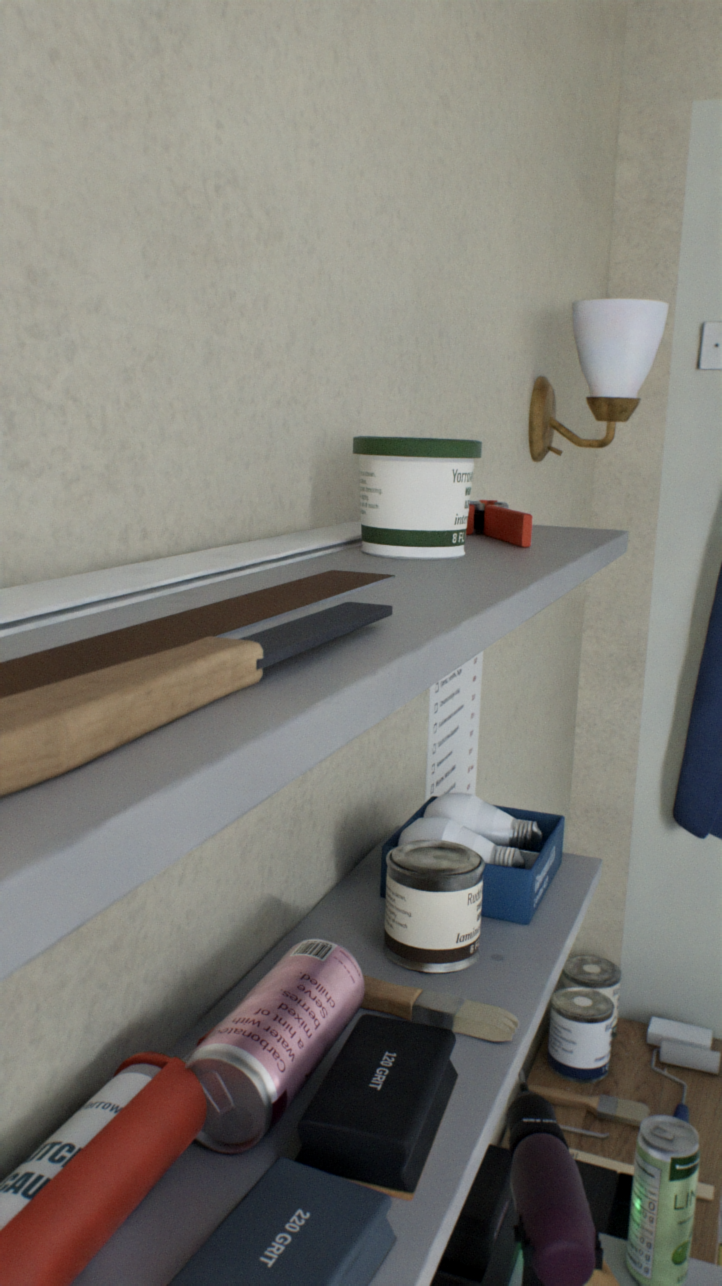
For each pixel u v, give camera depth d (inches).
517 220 51.36
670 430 77.28
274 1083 22.78
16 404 19.25
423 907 30.68
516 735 62.66
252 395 27.70
